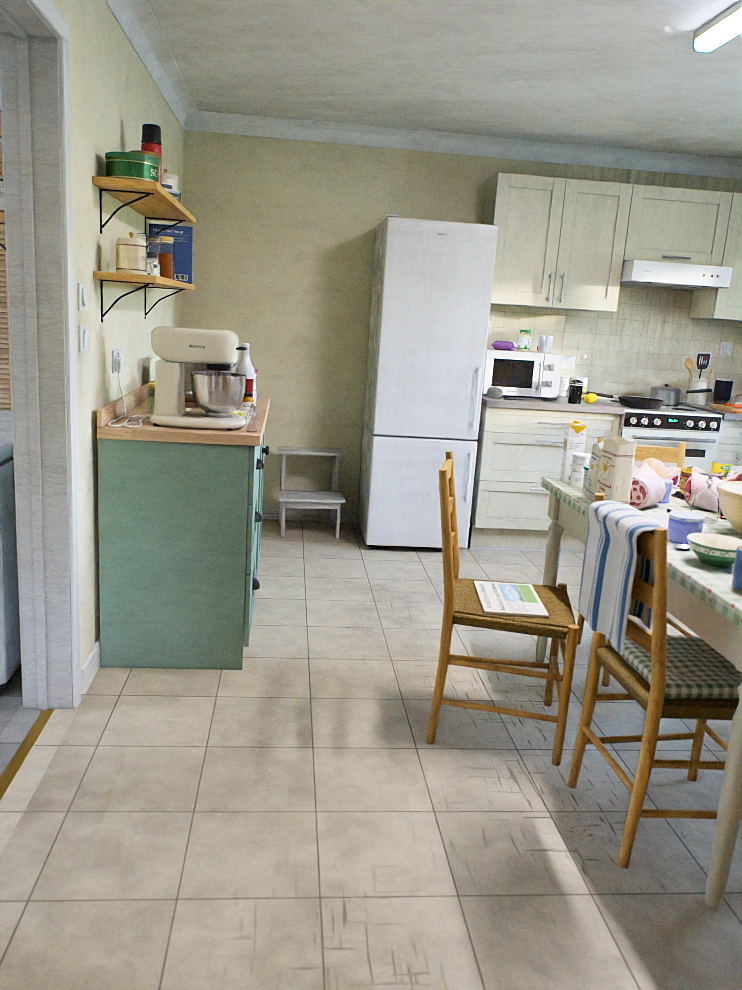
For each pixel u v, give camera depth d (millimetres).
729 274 4630
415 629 3512
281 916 1803
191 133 4611
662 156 4836
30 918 1749
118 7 2833
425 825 2160
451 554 2430
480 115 4216
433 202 4825
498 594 2640
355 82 3765
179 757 2405
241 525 2879
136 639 2942
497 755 2533
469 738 2625
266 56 3464
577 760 2357
